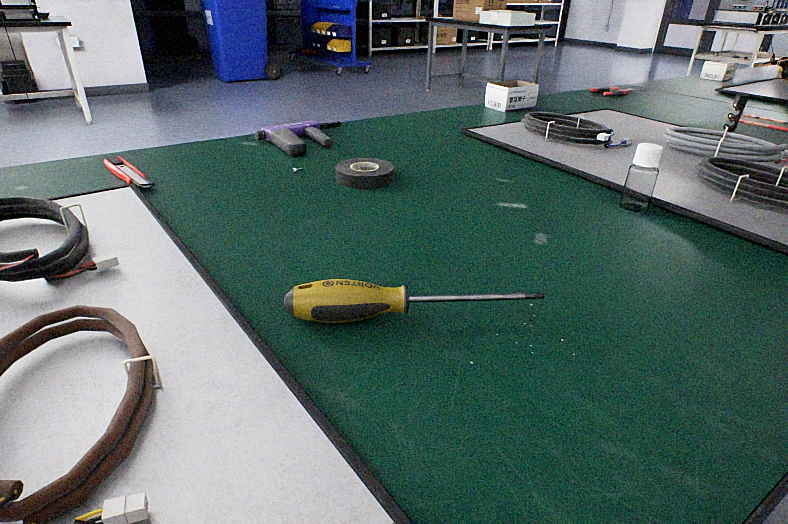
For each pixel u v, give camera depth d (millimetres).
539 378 372
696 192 699
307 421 317
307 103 4935
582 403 351
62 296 432
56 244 515
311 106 4821
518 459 307
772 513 1163
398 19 8319
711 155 830
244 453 294
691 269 525
